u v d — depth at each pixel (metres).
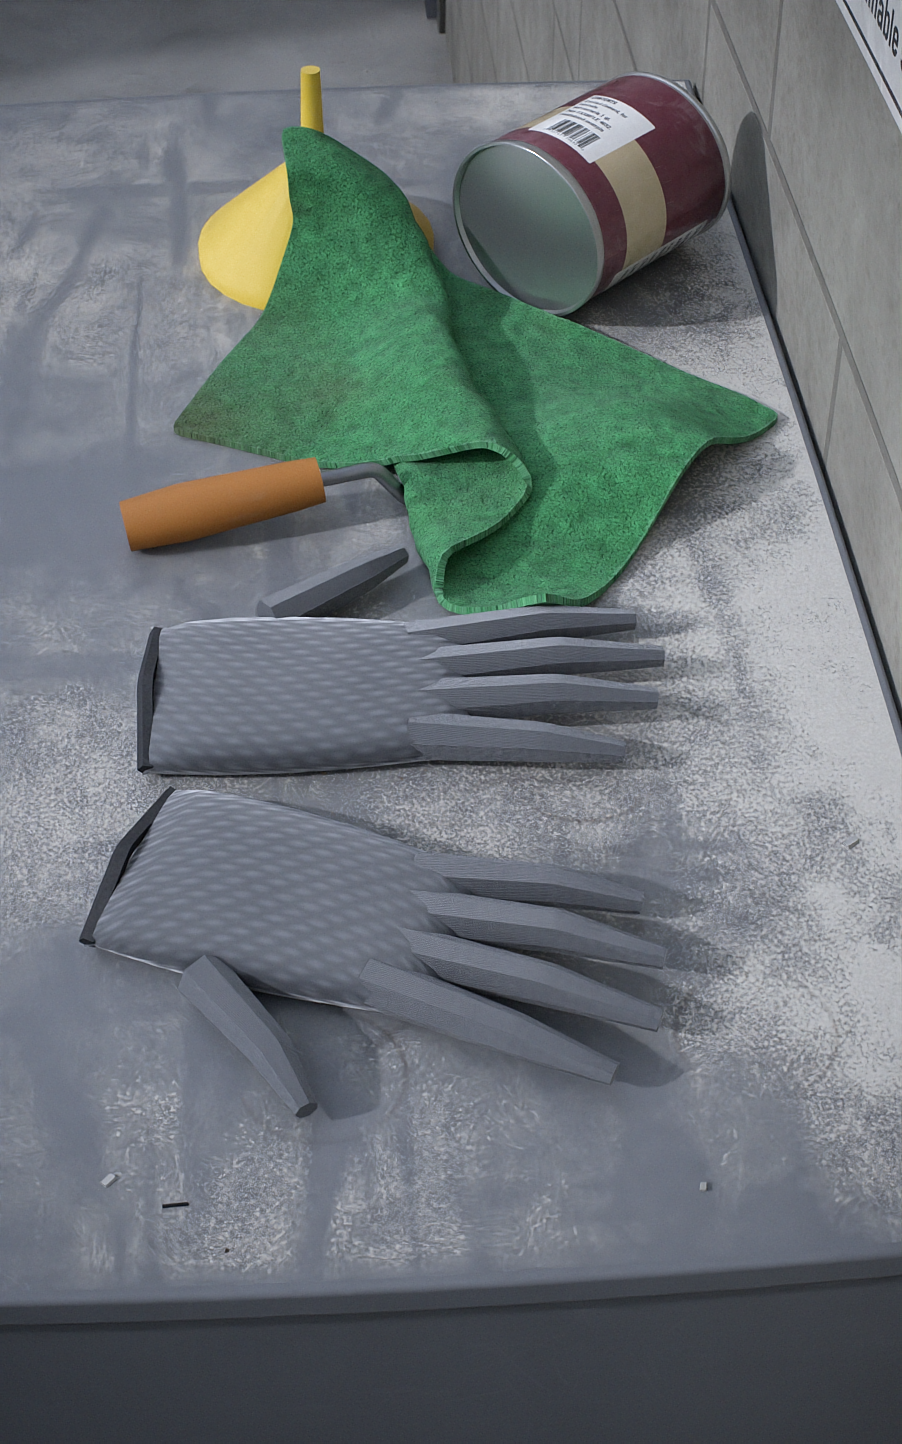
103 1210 0.846
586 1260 0.830
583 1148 0.868
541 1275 0.825
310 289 1.275
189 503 1.112
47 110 1.473
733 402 1.214
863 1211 0.844
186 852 0.951
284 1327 0.864
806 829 0.992
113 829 0.992
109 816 0.998
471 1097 0.886
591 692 1.020
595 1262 0.829
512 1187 0.855
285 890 0.934
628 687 1.024
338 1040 0.907
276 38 3.972
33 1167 0.860
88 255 1.337
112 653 1.077
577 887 0.939
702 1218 0.843
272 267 1.284
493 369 1.238
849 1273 0.836
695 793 1.008
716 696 1.054
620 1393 0.920
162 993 0.925
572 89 1.490
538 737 1.002
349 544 1.136
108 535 1.142
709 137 1.269
